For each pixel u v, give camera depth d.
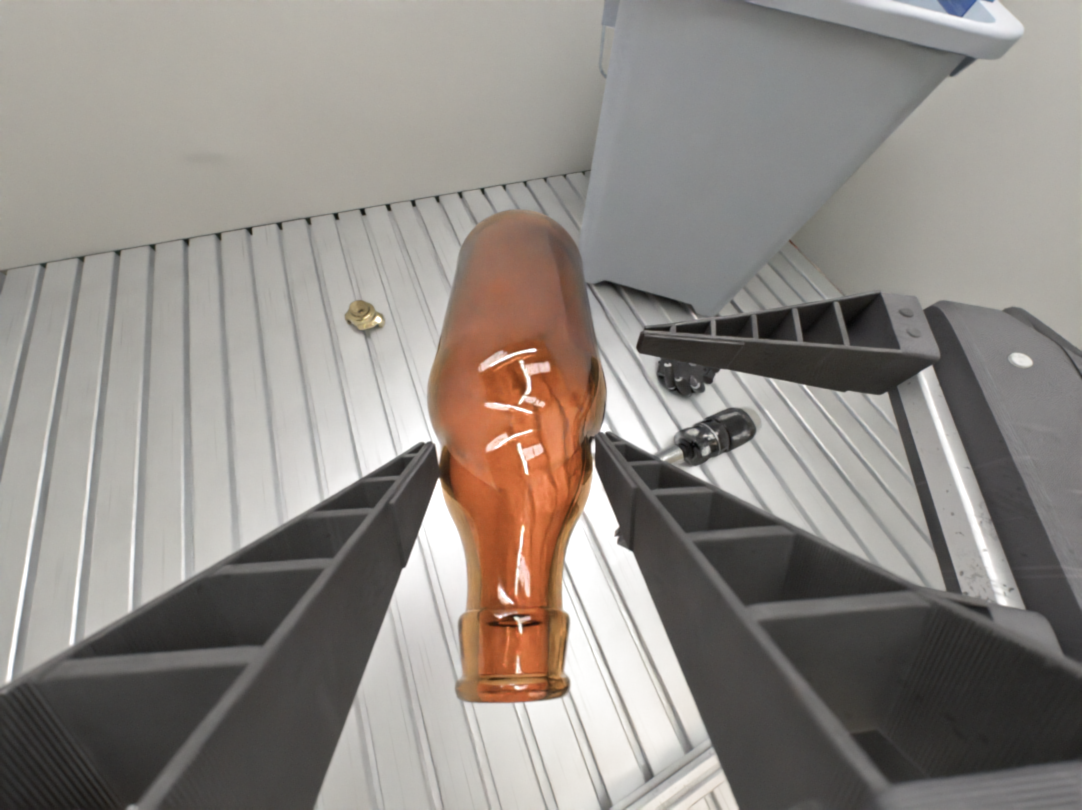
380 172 0.549
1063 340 0.129
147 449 0.382
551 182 0.666
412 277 0.542
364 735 0.302
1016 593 0.087
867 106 0.290
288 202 0.533
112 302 0.465
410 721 0.302
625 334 0.516
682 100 0.321
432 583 0.360
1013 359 0.106
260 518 0.361
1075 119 0.357
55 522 0.342
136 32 0.349
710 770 0.293
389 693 0.309
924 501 0.116
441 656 0.324
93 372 0.414
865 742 0.287
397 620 0.343
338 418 0.417
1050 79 0.363
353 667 0.053
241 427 0.402
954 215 0.456
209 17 0.359
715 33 0.278
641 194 0.408
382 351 0.464
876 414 0.495
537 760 0.307
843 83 0.282
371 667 0.316
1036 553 0.086
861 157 0.322
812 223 0.612
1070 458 0.092
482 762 0.303
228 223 0.525
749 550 0.055
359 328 0.462
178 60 0.375
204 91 0.401
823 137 0.316
